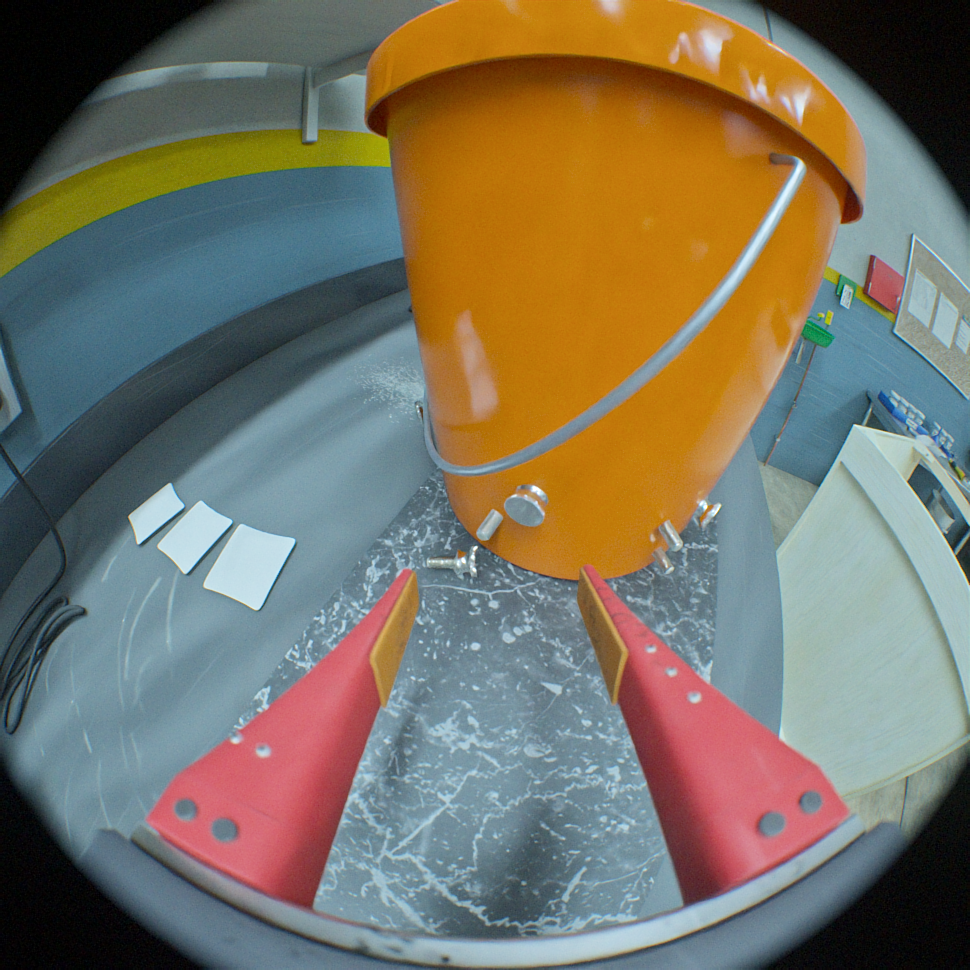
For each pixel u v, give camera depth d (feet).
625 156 0.216
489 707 0.554
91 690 0.398
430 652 0.626
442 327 0.481
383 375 1.415
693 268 0.279
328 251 1.789
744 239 0.242
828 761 1.394
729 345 0.338
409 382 1.370
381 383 1.364
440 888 0.308
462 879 0.323
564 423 0.462
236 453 1.038
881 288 2.796
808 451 5.488
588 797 0.429
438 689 0.574
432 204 0.352
